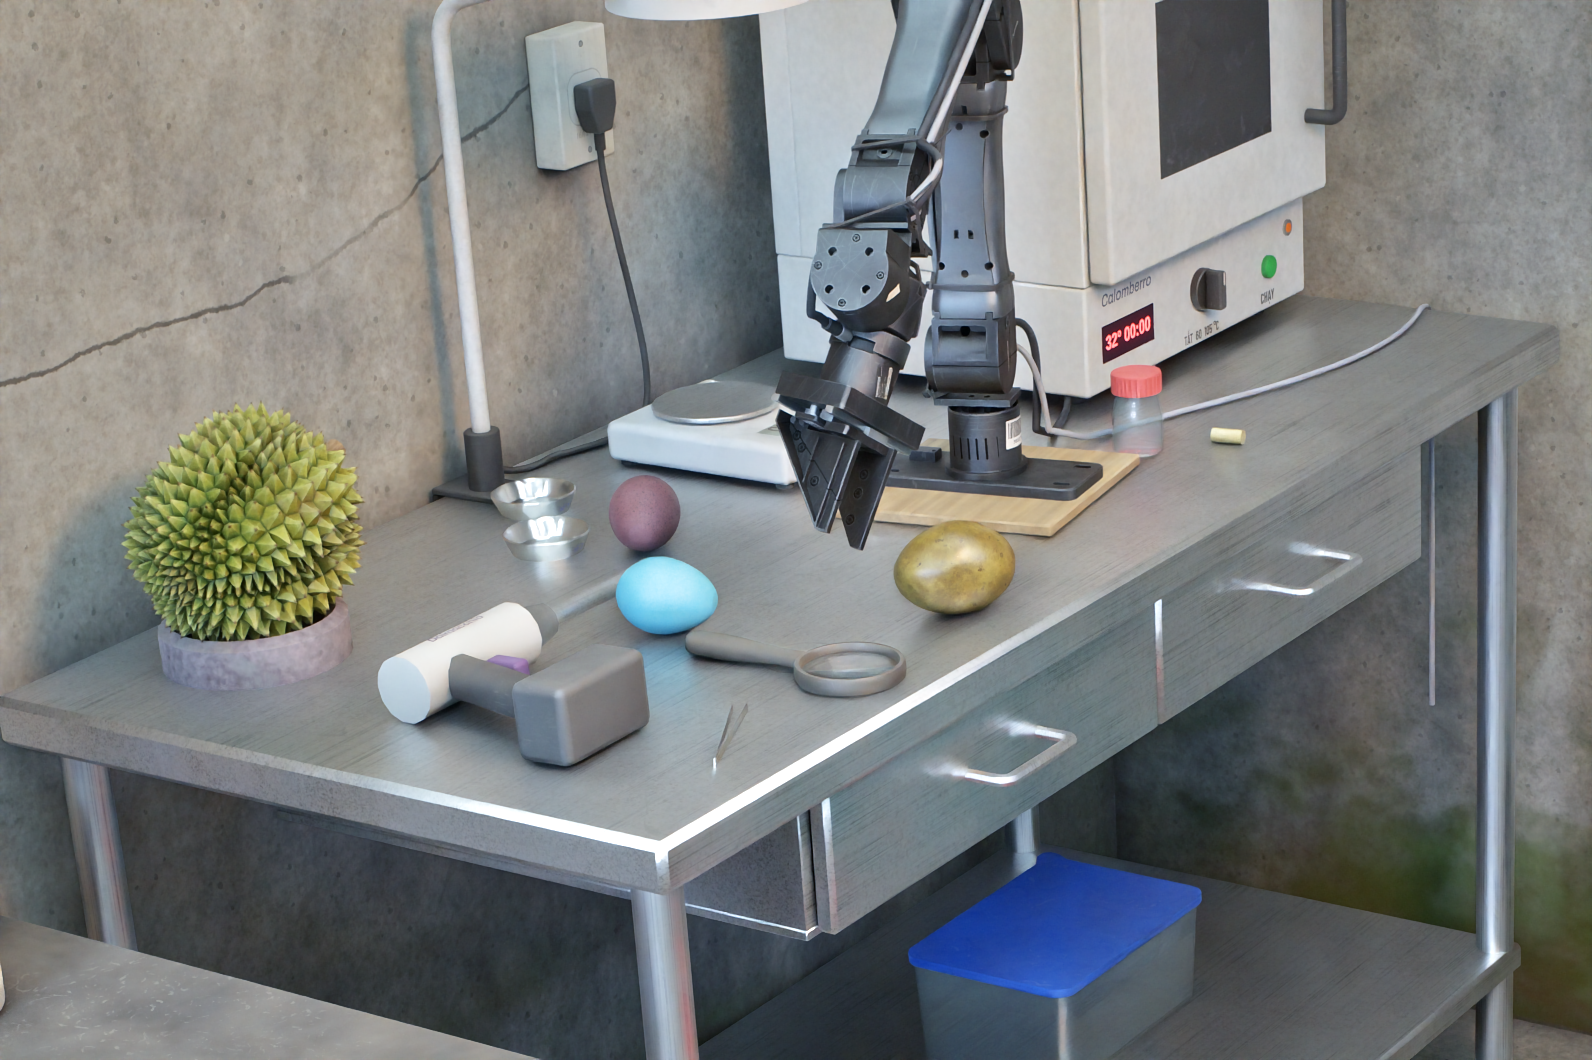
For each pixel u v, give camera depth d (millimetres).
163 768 2872
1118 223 3364
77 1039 2672
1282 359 3570
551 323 3449
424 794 2726
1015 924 3731
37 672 3013
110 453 3031
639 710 2789
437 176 3282
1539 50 3790
